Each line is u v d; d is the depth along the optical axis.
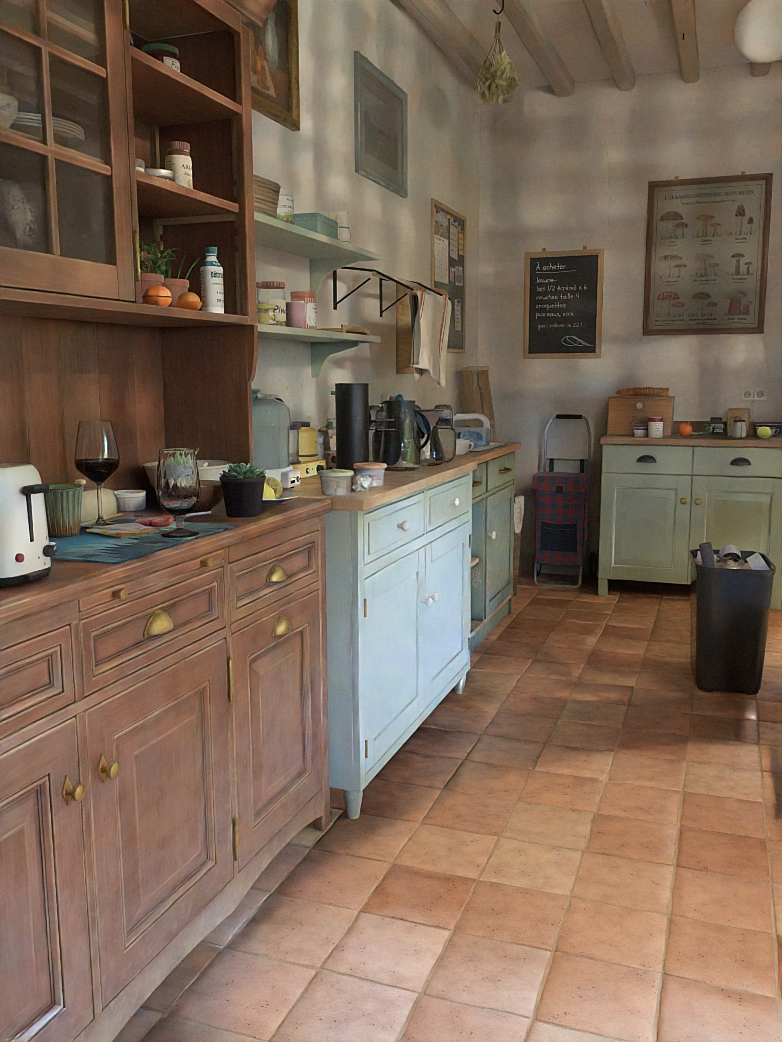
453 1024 1.749
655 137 5.145
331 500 2.414
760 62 3.715
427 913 2.108
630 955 1.954
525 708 3.402
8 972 1.378
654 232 5.213
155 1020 1.765
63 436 2.117
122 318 2.073
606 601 4.994
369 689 2.542
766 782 2.777
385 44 3.984
